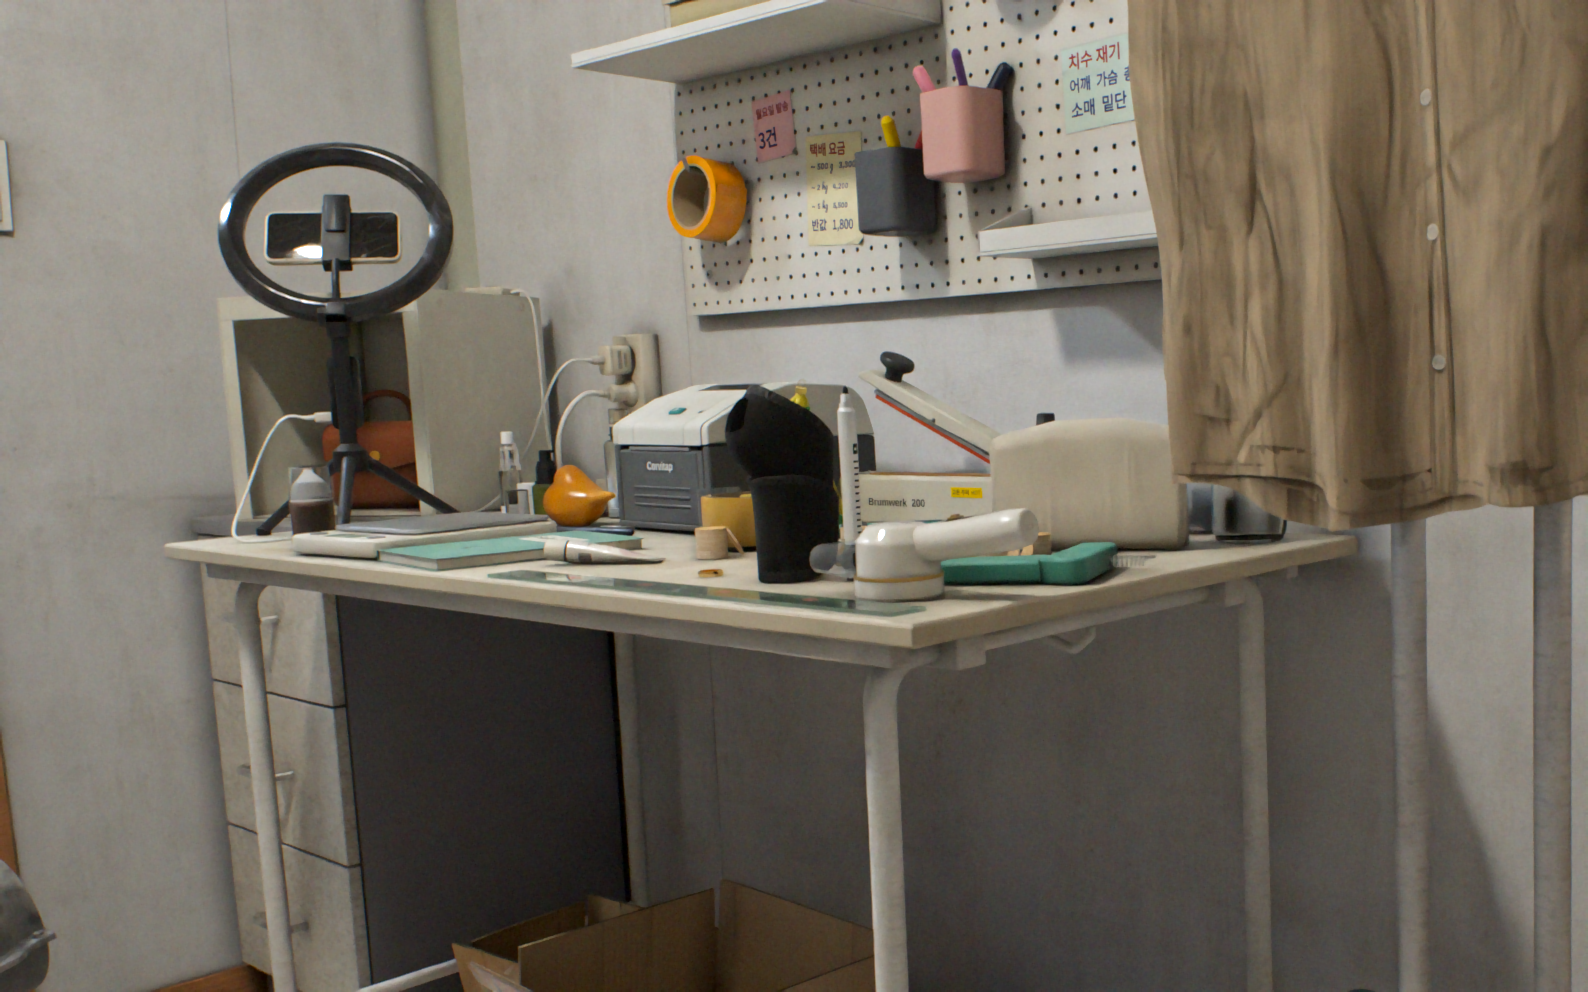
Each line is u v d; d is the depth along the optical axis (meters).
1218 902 1.696
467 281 2.525
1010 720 1.866
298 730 2.129
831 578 1.319
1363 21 1.030
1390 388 1.051
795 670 2.116
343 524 1.714
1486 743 1.470
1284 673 1.605
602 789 2.365
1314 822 1.604
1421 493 1.054
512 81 2.375
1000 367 1.809
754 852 2.221
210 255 2.290
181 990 2.305
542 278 2.388
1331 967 1.612
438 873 2.176
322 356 2.326
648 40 1.858
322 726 2.081
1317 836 1.603
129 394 2.218
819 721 2.096
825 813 2.110
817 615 1.120
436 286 2.554
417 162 2.519
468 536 1.656
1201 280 1.136
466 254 2.517
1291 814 1.621
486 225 2.469
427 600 1.526
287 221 1.902
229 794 2.306
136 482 2.232
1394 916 1.557
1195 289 1.138
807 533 1.296
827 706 2.082
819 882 2.135
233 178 2.308
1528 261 0.960
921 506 1.712
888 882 1.167
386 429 2.205
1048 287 1.721
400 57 2.488
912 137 1.828
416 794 2.145
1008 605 1.132
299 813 2.158
